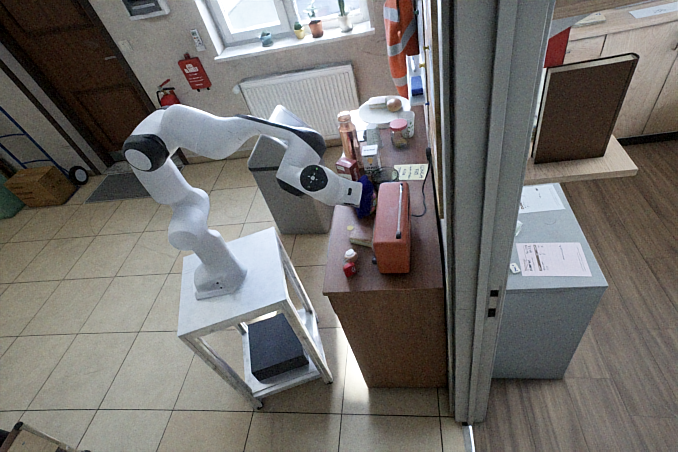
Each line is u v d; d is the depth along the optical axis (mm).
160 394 2064
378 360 1630
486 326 1076
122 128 3759
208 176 3528
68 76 3414
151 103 3294
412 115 1780
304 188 952
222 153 983
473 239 821
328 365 1986
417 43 1941
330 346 2061
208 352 1474
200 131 950
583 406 1629
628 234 2181
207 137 953
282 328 1911
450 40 576
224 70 3032
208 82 3075
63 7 2993
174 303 2507
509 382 1751
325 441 1731
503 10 488
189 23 2796
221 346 2200
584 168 897
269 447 1762
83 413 2081
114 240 3124
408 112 1787
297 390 1925
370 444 1686
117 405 2072
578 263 1282
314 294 2329
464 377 1337
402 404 1777
